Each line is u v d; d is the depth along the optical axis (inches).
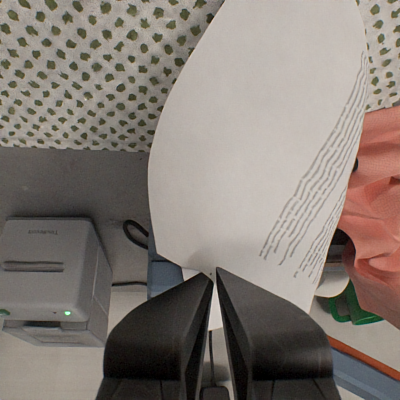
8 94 8.20
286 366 2.43
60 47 7.22
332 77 6.30
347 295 22.65
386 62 7.94
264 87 6.12
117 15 6.69
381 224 10.07
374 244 9.17
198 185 5.72
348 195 10.07
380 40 7.39
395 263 10.51
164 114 5.30
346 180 7.10
